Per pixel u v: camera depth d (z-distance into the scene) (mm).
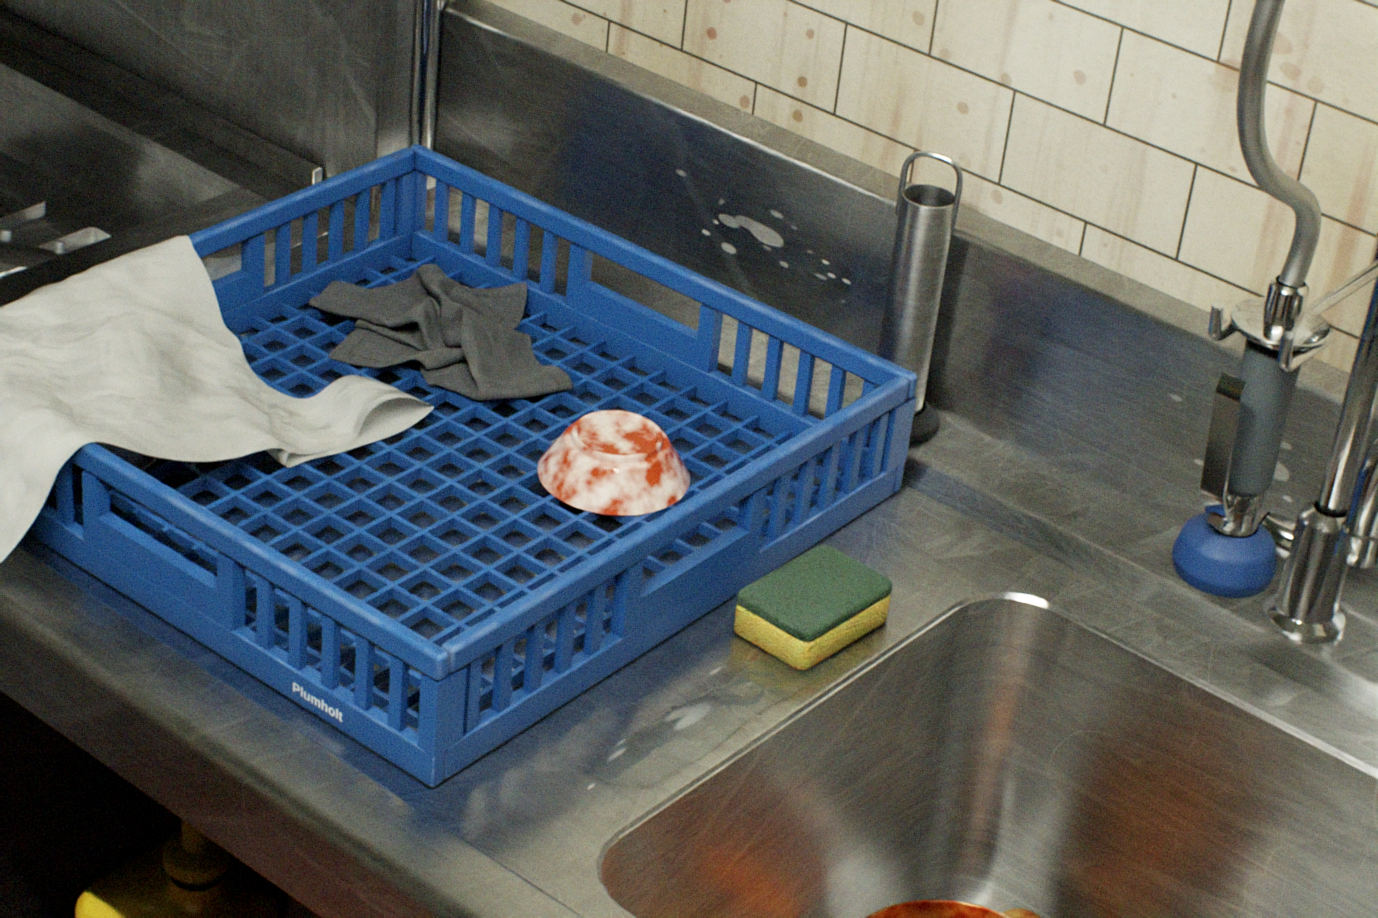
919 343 1978
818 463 2011
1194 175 1863
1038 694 1913
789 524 1889
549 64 2190
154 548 1751
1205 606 1866
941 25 1957
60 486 1792
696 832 1701
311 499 1900
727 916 1777
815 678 1781
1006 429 2014
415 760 1647
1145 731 1862
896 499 1979
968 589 1887
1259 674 1831
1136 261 1920
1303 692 1818
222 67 2350
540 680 1700
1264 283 1857
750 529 1832
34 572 1767
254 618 1760
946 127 1988
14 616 1729
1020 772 1947
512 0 2233
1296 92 1787
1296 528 1815
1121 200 1910
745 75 2097
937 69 1974
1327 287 1825
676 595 1789
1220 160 1845
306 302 2142
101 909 2094
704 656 1791
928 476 1987
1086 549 1916
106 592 1789
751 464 1812
